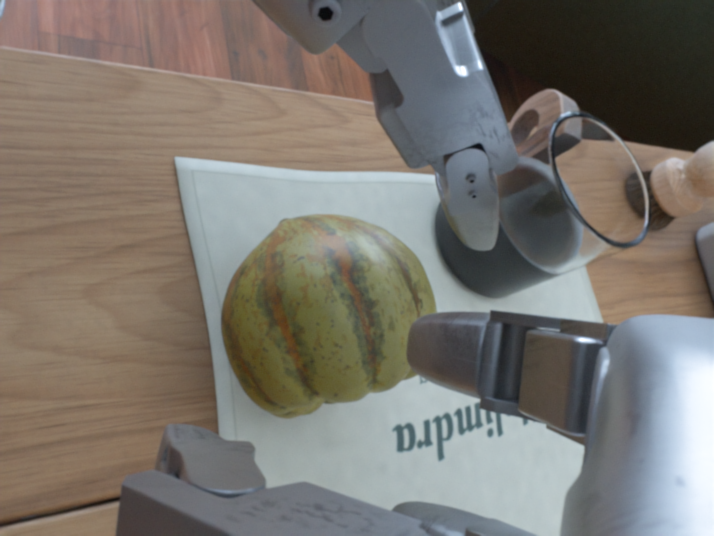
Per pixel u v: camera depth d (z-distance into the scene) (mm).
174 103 309
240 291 232
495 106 139
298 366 219
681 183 477
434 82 131
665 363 66
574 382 119
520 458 354
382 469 304
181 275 282
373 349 220
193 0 1314
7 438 225
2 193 252
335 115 365
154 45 1226
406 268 242
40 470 228
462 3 178
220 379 274
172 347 269
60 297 251
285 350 219
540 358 131
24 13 1102
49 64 281
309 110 355
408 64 127
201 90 320
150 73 307
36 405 234
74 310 252
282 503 77
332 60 1478
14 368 234
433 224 377
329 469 288
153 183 289
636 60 1530
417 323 176
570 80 1619
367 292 221
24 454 227
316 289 217
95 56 1149
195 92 318
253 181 318
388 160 376
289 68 1397
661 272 501
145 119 298
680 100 1640
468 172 156
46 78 278
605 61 1545
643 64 1540
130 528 75
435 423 330
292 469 278
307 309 216
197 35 1290
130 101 297
